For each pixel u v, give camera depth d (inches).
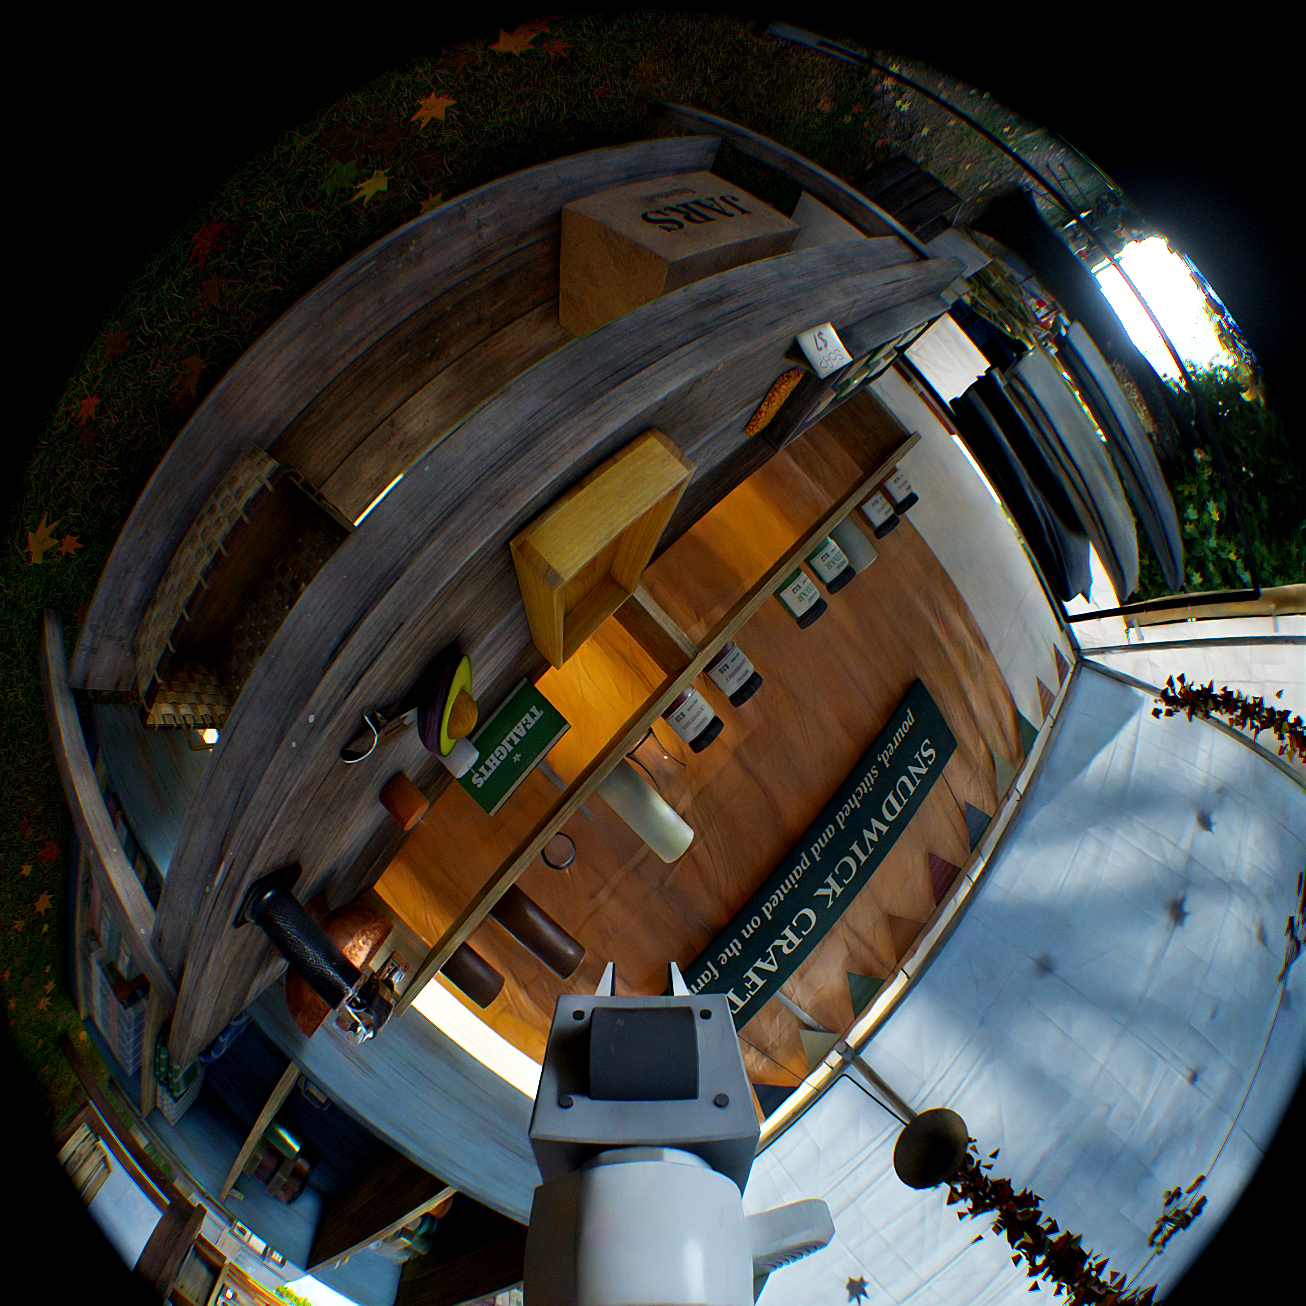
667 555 38.32
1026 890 44.24
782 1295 29.30
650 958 40.65
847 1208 34.40
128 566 9.02
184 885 9.67
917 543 43.15
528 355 27.40
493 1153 26.46
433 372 21.43
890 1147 37.04
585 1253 3.27
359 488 24.92
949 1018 42.55
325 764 10.42
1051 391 22.08
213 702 19.53
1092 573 41.14
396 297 13.33
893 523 32.05
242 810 10.29
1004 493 30.97
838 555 31.03
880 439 31.84
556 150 11.74
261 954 13.54
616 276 18.57
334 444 19.32
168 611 12.48
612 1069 5.93
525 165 12.11
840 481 40.71
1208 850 23.76
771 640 40.39
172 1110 17.00
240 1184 20.85
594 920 39.67
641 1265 3.07
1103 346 44.23
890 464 28.58
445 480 10.97
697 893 41.07
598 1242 3.39
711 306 11.91
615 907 39.30
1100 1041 26.49
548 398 11.30
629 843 39.16
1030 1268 11.98
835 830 41.35
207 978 8.72
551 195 12.57
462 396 26.09
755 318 10.68
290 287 9.59
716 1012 7.88
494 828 37.52
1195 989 18.29
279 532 20.25
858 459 35.92
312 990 13.94
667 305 11.62
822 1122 44.22
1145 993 24.47
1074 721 49.98
